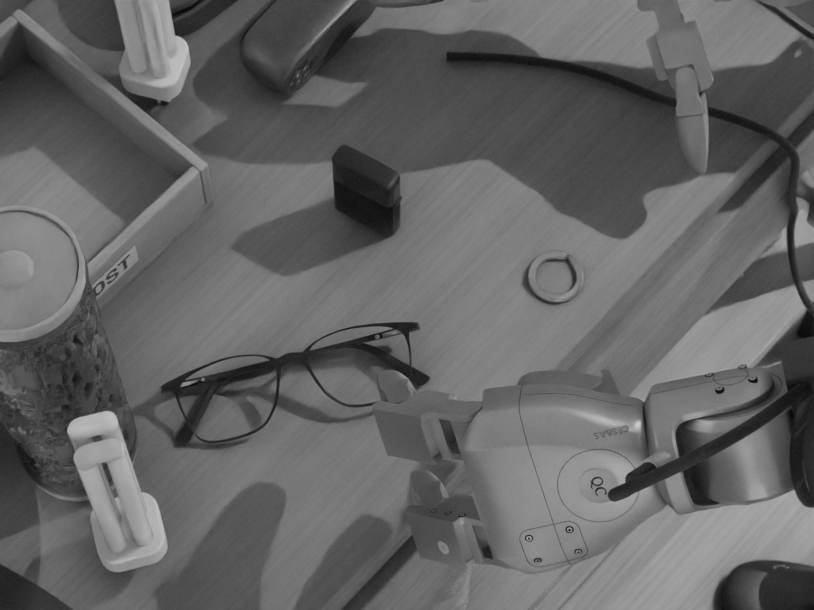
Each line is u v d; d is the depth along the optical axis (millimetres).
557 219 1195
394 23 1247
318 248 1189
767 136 1211
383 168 1143
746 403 967
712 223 1229
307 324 1170
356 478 1134
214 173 1208
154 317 1173
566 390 997
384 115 1223
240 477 1135
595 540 1000
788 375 957
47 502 1130
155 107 1226
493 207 1198
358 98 1227
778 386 979
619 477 984
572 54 1238
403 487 1132
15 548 1120
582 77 1232
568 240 1189
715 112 1207
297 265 1185
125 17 1142
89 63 1238
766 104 1223
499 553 1011
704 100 1150
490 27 1246
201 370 1160
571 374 1074
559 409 982
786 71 1232
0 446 1143
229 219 1196
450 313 1172
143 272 1184
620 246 1188
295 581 1111
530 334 1167
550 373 1084
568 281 1179
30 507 1129
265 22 1207
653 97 1219
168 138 1166
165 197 1152
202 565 1115
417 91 1229
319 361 1161
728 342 1860
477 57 1231
